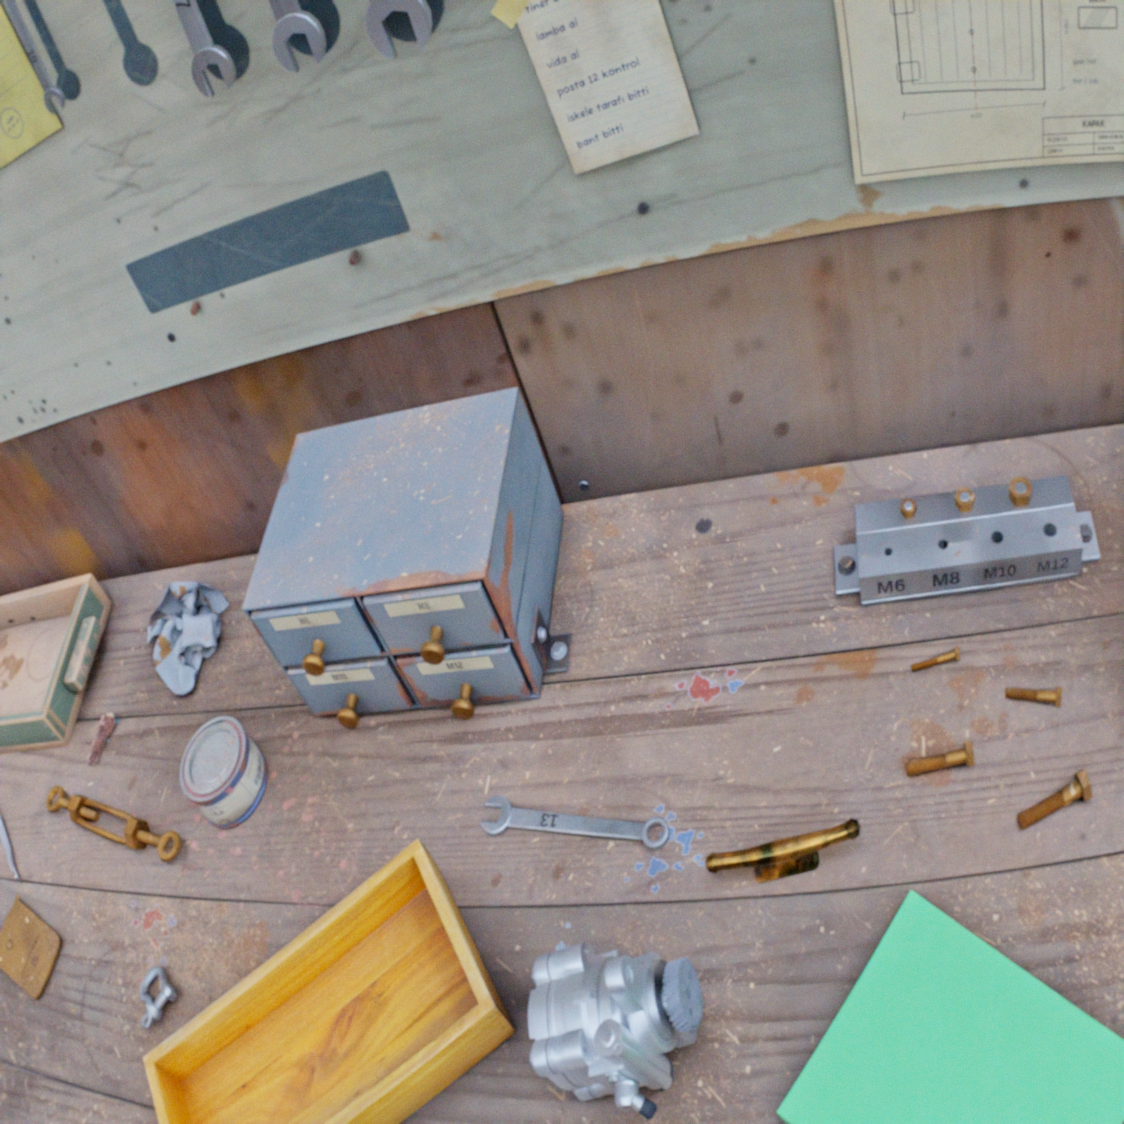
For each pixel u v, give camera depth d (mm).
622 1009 657
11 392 1069
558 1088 730
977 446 925
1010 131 727
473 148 817
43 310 982
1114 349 871
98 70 788
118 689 1132
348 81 786
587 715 908
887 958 692
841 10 691
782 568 925
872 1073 650
